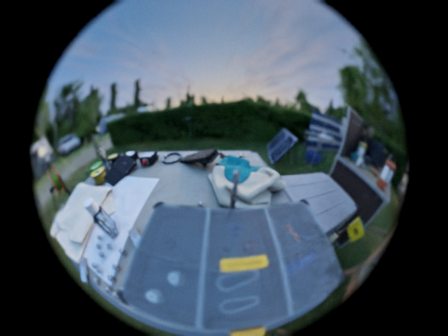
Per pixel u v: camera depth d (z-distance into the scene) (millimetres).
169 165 349
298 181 367
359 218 138
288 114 2444
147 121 2334
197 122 2526
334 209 202
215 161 379
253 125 2610
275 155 1840
